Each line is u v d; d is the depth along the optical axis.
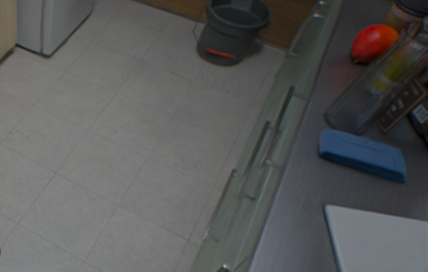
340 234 0.660
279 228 0.679
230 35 2.040
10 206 1.704
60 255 1.577
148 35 2.361
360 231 0.663
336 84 0.877
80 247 1.596
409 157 0.763
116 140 1.908
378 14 1.022
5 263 1.559
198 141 1.902
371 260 0.634
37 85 2.124
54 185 1.764
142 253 1.580
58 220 1.665
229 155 1.854
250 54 2.085
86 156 1.854
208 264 1.125
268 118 1.485
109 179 1.781
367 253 0.641
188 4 2.538
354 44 0.905
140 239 1.614
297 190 0.722
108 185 1.763
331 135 0.766
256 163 1.224
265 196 0.883
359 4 1.048
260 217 0.829
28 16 2.088
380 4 1.047
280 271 0.636
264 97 2.067
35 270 1.542
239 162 1.643
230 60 2.162
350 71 0.901
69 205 1.706
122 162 1.834
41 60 2.238
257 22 2.122
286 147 0.934
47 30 2.083
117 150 1.873
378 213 0.695
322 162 0.757
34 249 1.592
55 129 1.948
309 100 0.857
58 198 1.726
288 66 1.723
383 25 0.878
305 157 0.764
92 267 1.548
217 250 1.103
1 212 1.688
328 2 1.542
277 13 2.480
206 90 2.097
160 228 1.642
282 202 0.708
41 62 2.228
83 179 1.781
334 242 0.655
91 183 1.769
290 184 0.729
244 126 1.955
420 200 0.709
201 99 2.060
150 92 2.091
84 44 2.316
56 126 1.959
